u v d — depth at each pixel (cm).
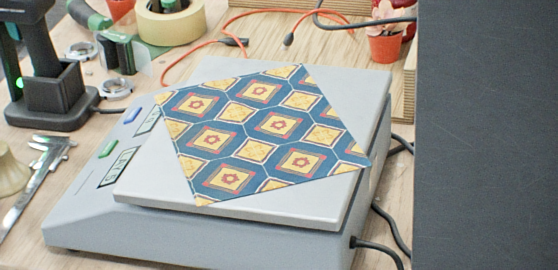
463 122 66.8
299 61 147.2
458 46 63.6
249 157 109.0
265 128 113.6
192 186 105.2
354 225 107.9
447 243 73.2
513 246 71.6
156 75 148.9
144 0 159.3
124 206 107.9
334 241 101.4
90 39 160.2
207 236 106.1
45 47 134.3
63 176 128.4
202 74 125.3
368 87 120.0
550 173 67.1
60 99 135.7
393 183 122.5
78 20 160.2
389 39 141.7
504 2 61.0
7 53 137.0
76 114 136.9
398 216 117.0
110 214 108.5
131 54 147.7
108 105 142.6
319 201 101.8
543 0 60.2
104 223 109.6
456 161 68.8
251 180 105.4
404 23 142.4
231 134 113.0
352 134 111.7
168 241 108.3
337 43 151.1
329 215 99.8
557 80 63.0
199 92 121.3
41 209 122.8
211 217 105.2
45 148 133.2
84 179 118.9
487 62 63.7
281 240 103.4
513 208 69.7
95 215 109.3
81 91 140.8
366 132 111.9
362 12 157.5
